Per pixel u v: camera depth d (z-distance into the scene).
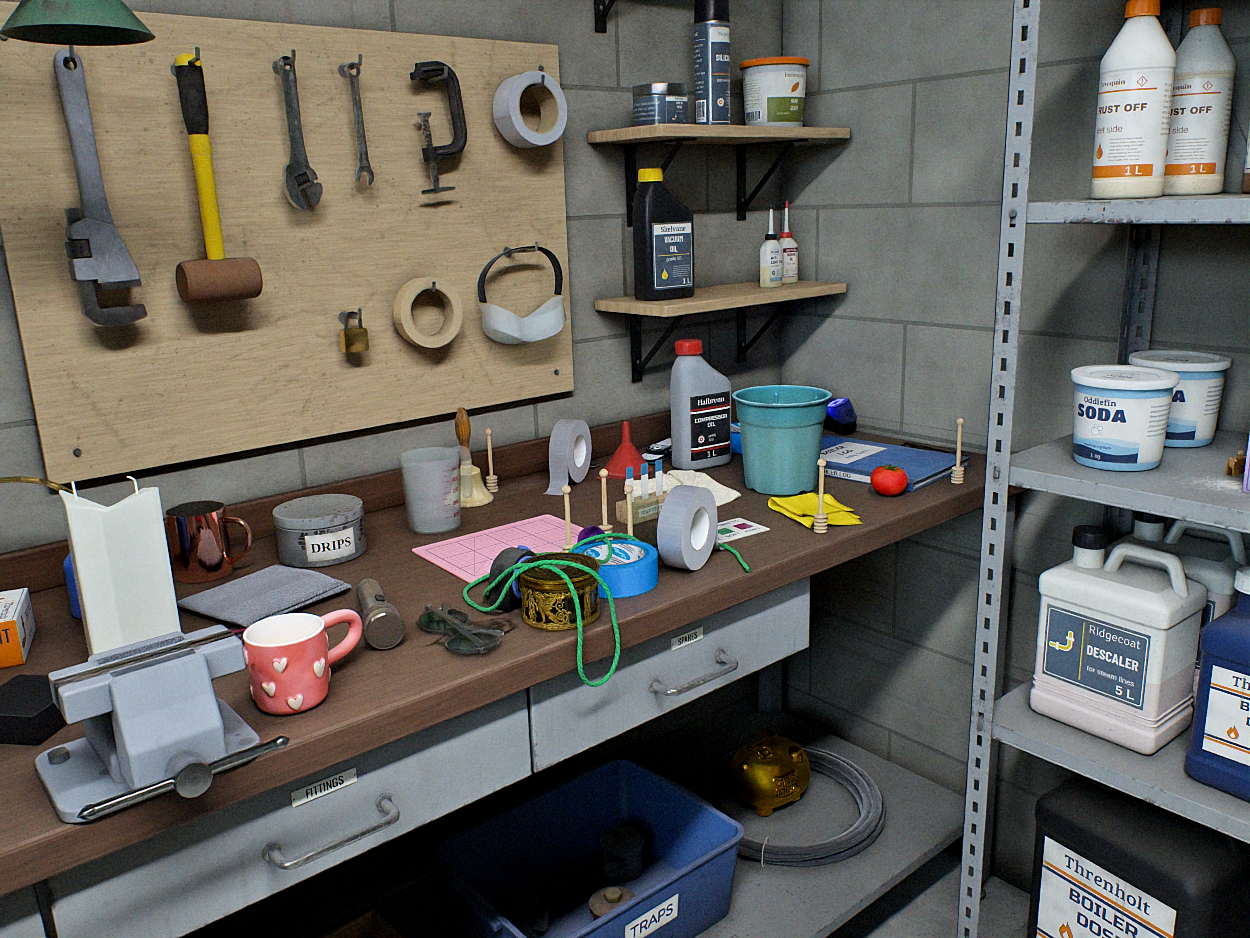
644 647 1.267
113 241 1.288
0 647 1.121
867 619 2.218
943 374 1.955
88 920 0.881
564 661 1.150
